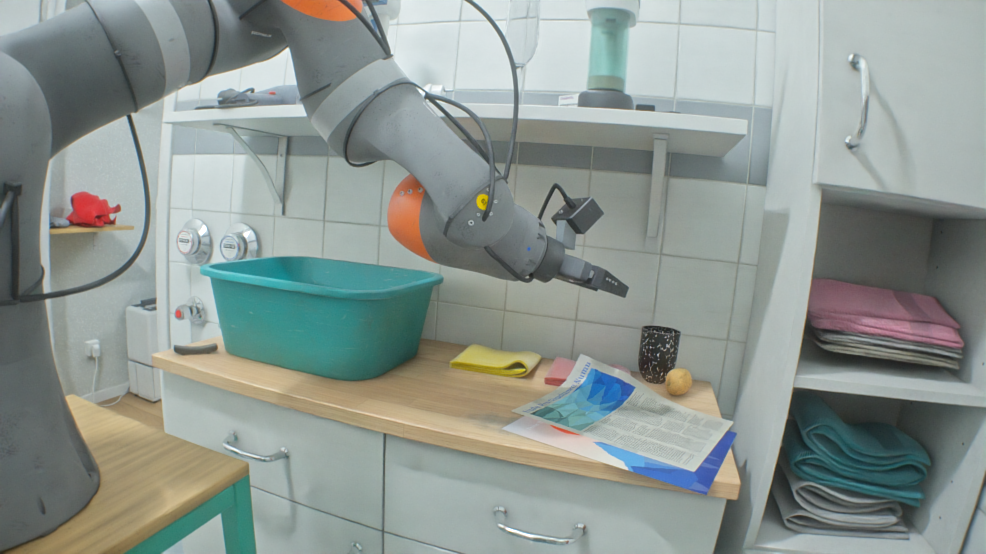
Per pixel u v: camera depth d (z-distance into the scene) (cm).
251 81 123.2
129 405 236.5
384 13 95.9
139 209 250.0
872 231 86.6
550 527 67.9
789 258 71.9
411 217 65.2
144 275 258.5
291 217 123.6
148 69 46.4
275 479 80.6
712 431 74.4
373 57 61.5
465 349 109.6
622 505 64.8
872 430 77.4
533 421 74.4
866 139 59.3
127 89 46.2
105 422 60.8
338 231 120.0
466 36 106.7
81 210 199.1
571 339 107.4
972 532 60.9
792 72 75.8
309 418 77.0
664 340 93.0
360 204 117.7
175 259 136.5
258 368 84.8
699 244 98.5
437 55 109.0
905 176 58.3
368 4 60.4
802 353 80.2
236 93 98.9
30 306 38.8
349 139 62.3
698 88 95.2
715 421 78.6
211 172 129.6
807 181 65.4
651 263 101.4
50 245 200.8
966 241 70.6
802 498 74.4
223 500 54.1
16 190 33.3
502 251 68.2
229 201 128.6
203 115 94.9
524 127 85.5
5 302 35.1
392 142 60.9
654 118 72.4
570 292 106.5
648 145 91.6
